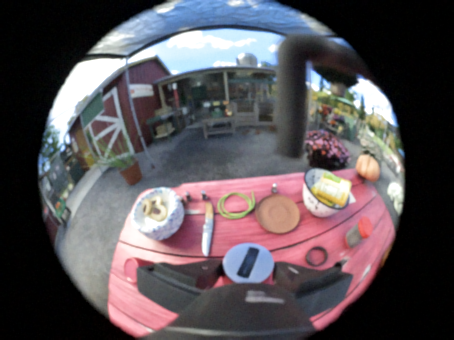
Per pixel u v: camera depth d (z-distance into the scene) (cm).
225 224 33.0
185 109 441.8
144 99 271.7
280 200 36.9
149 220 29.7
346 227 21.1
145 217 30.6
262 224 30.8
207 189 45.8
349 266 10.0
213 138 295.3
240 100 504.6
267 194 40.4
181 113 398.8
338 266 13.5
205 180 162.4
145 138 308.7
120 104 191.4
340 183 19.7
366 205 22.0
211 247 27.5
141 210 31.3
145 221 29.3
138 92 227.8
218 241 28.8
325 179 23.6
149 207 29.4
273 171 163.2
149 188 159.9
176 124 375.4
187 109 472.9
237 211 36.6
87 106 86.9
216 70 295.7
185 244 28.4
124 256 22.4
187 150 252.5
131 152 285.0
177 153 245.5
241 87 493.7
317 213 26.7
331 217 26.6
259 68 275.5
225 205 38.8
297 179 44.4
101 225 98.2
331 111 312.4
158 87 340.6
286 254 22.7
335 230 22.5
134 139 266.8
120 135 246.3
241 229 31.1
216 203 39.8
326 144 105.4
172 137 360.8
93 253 57.4
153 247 27.0
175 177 175.4
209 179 163.3
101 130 217.3
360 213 21.4
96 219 104.9
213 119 268.3
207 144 266.1
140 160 251.5
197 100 552.1
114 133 235.7
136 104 237.7
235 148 233.1
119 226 102.8
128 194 152.3
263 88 507.1
